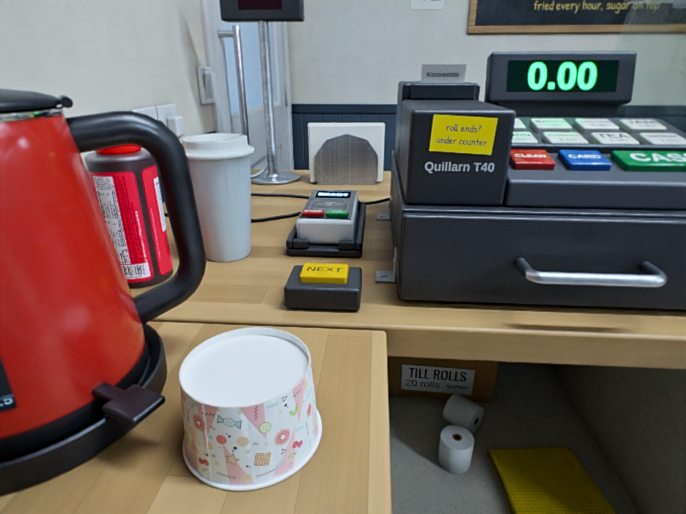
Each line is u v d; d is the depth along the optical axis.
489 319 0.441
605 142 0.492
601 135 0.509
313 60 2.093
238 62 1.196
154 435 0.300
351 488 0.262
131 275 0.495
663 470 0.641
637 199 0.429
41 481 0.264
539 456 0.782
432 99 0.550
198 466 0.268
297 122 2.213
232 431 0.248
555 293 0.445
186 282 0.358
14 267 0.240
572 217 0.418
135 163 0.457
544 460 0.775
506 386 0.975
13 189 0.235
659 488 0.648
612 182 0.426
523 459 0.776
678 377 0.615
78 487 0.262
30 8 0.541
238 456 0.254
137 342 0.326
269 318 0.443
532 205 0.440
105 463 0.279
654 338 0.414
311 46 2.070
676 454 0.615
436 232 0.429
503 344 0.428
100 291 0.287
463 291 0.452
